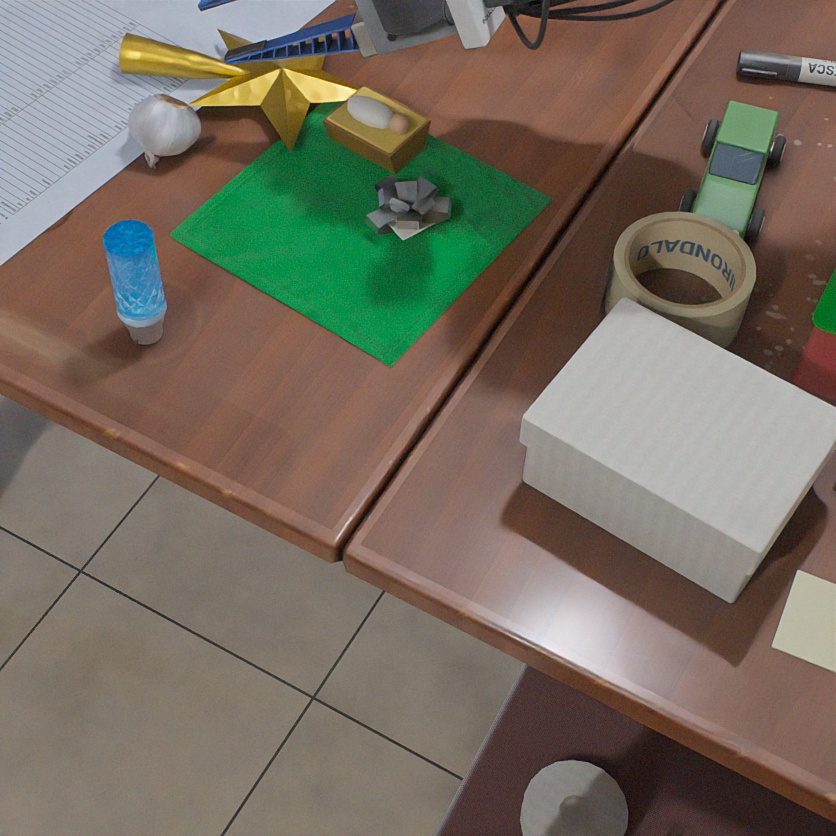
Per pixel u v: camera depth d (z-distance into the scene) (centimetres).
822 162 109.0
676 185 107.1
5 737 160.0
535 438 85.9
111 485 180.3
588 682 83.3
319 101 109.9
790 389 87.0
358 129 105.8
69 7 117.3
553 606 85.6
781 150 106.7
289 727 161.6
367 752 160.1
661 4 99.3
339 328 97.8
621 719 114.8
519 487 90.6
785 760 80.2
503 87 113.1
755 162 102.5
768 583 87.0
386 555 87.4
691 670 83.3
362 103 106.1
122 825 154.4
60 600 170.4
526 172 107.5
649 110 112.6
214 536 176.2
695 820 110.0
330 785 157.7
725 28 118.2
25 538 175.4
